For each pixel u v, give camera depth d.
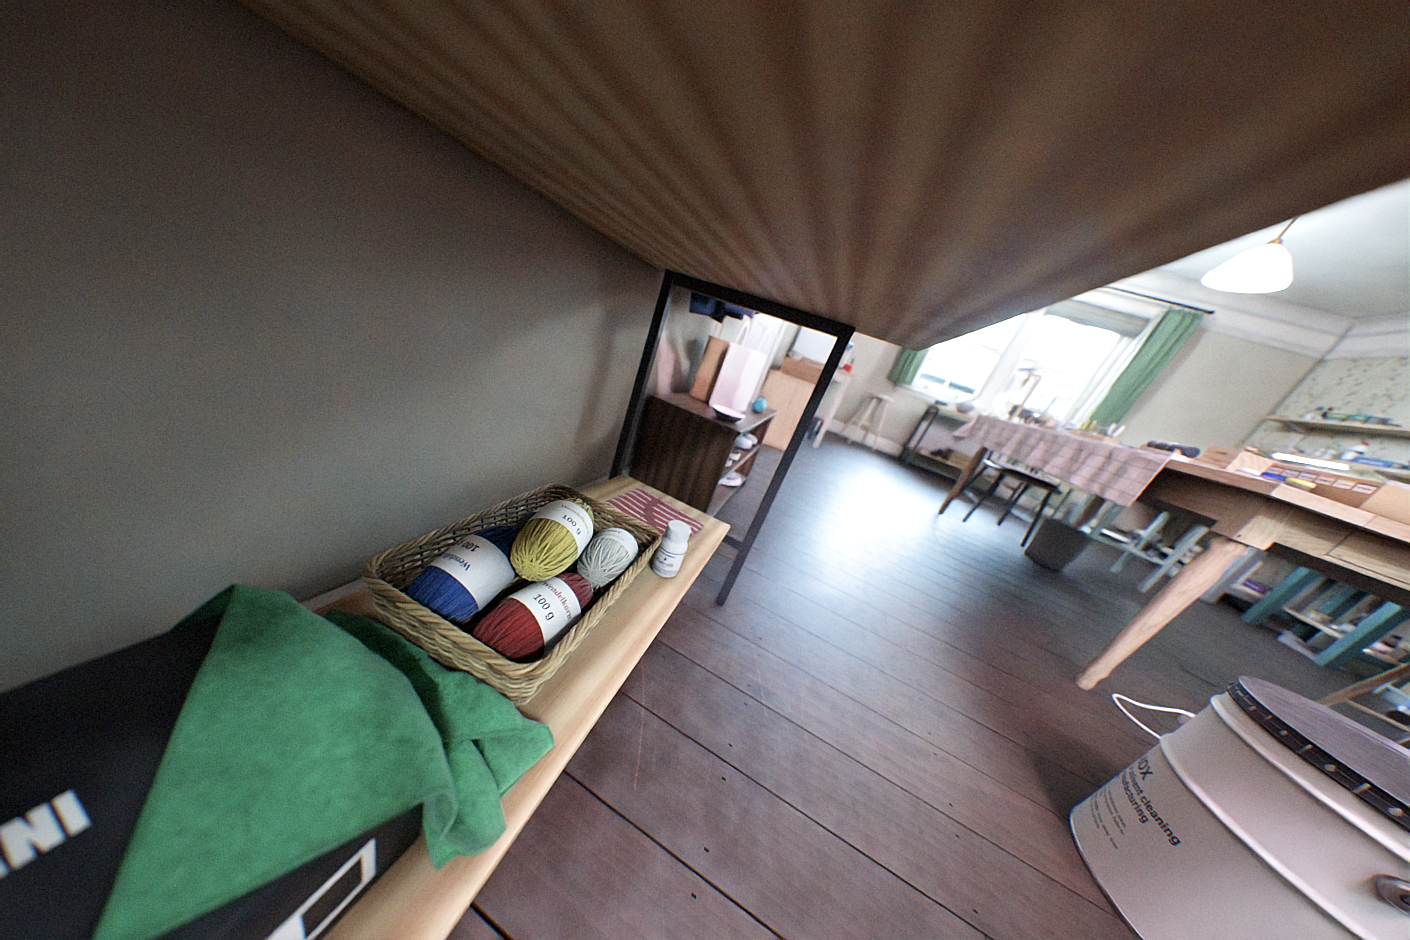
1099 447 1.369
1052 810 0.711
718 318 1.061
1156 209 0.148
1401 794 0.434
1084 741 0.925
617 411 0.981
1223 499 0.989
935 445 4.472
